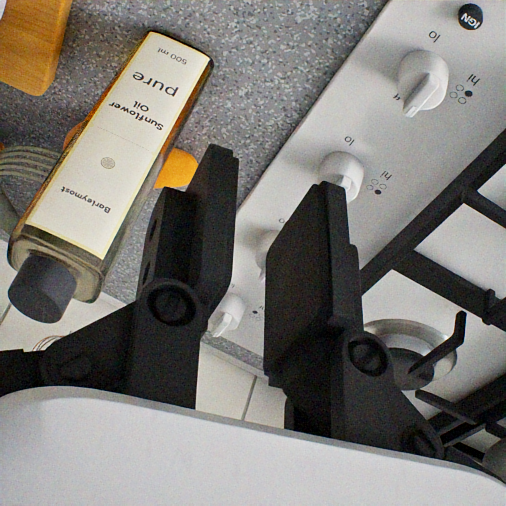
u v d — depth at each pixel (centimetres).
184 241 15.1
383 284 68.1
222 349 85.3
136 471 9.6
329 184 16.8
